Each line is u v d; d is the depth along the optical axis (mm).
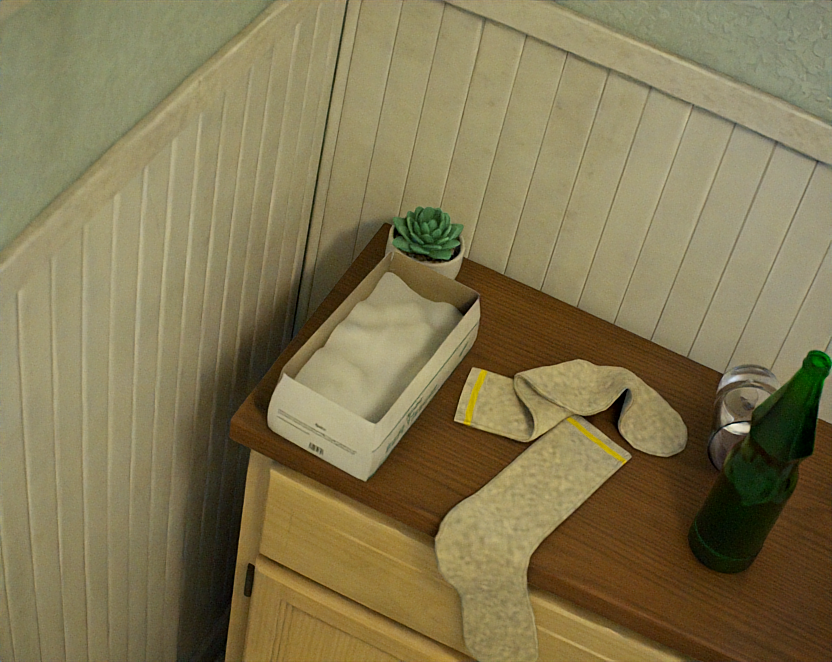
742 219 1430
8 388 1098
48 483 1254
